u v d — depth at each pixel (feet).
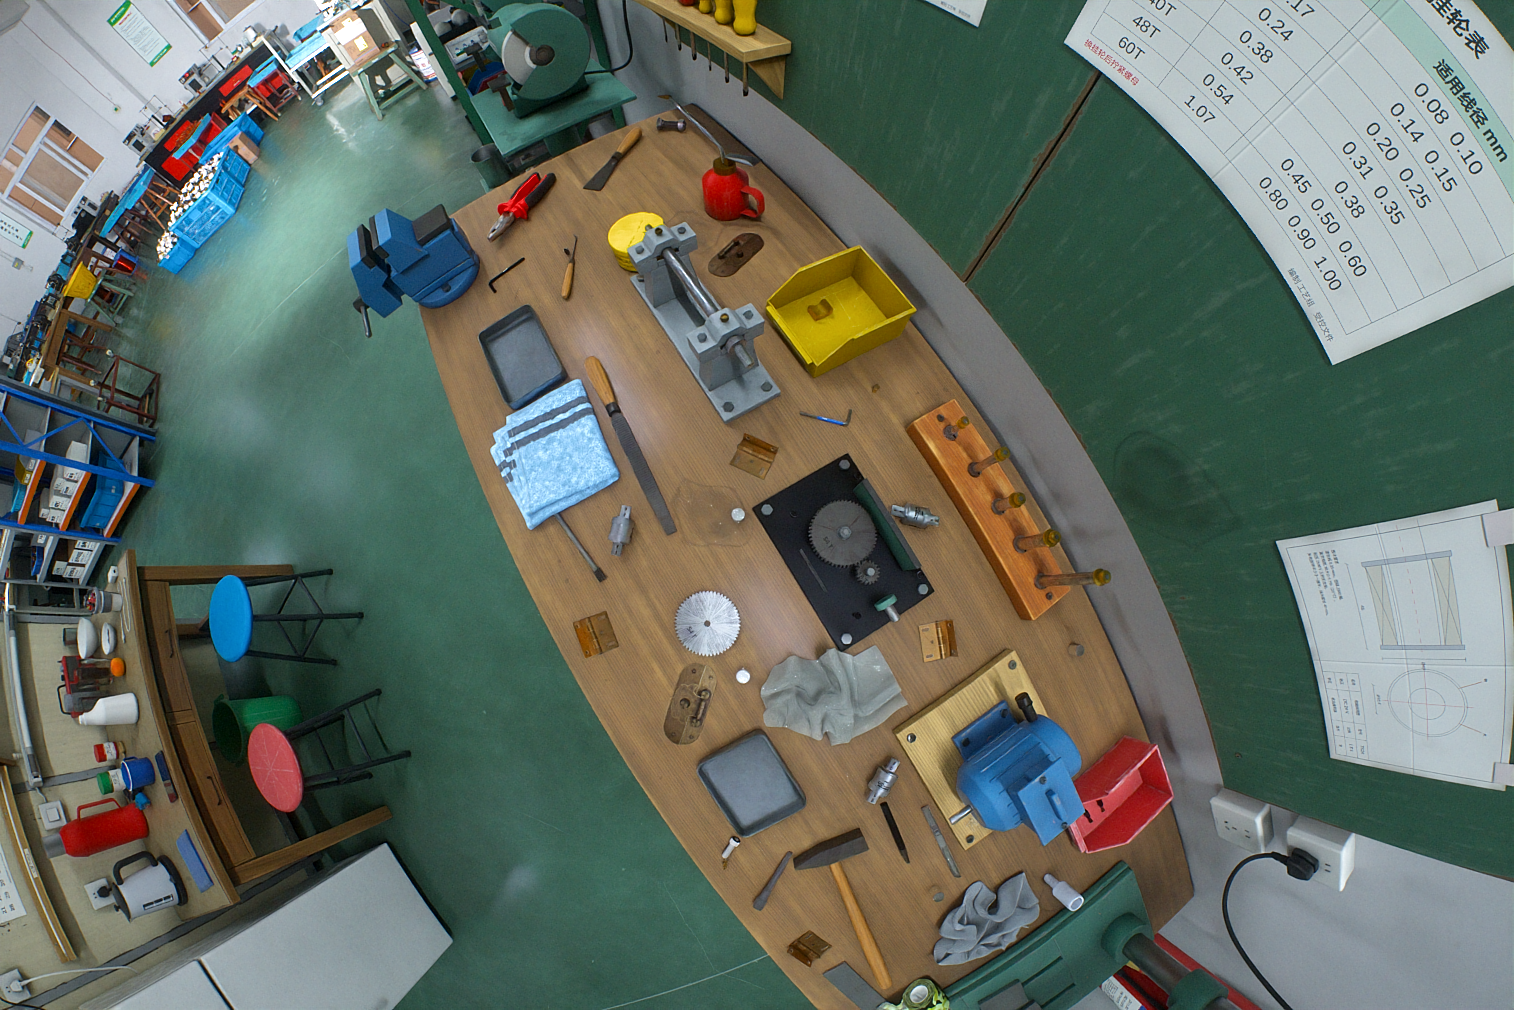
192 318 5.261
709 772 1.686
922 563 1.806
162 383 5.051
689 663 1.755
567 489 1.781
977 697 1.666
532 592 1.793
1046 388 1.349
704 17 1.209
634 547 1.818
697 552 1.814
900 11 0.765
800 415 1.891
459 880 3.987
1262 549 0.794
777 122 1.769
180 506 4.641
